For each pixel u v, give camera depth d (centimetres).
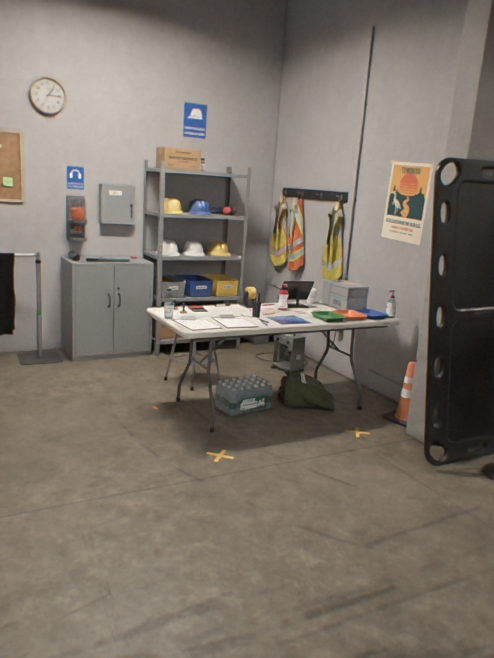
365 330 535.1
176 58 575.0
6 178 528.3
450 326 382.2
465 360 393.3
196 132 601.6
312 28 578.9
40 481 337.8
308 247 605.0
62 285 571.0
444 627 246.4
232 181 633.1
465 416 399.0
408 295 485.9
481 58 365.4
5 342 563.7
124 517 308.1
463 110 378.9
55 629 230.8
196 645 227.5
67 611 240.5
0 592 248.7
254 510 322.9
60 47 525.9
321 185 580.0
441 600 262.4
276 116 639.0
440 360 383.5
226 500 331.0
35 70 521.0
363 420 459.6
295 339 553.9
